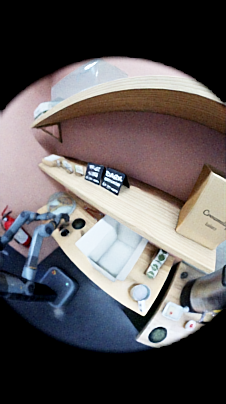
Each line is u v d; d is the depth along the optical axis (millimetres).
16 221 482
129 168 488
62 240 671
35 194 866
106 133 444
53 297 695
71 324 644
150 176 441
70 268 1249
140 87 90
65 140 675
